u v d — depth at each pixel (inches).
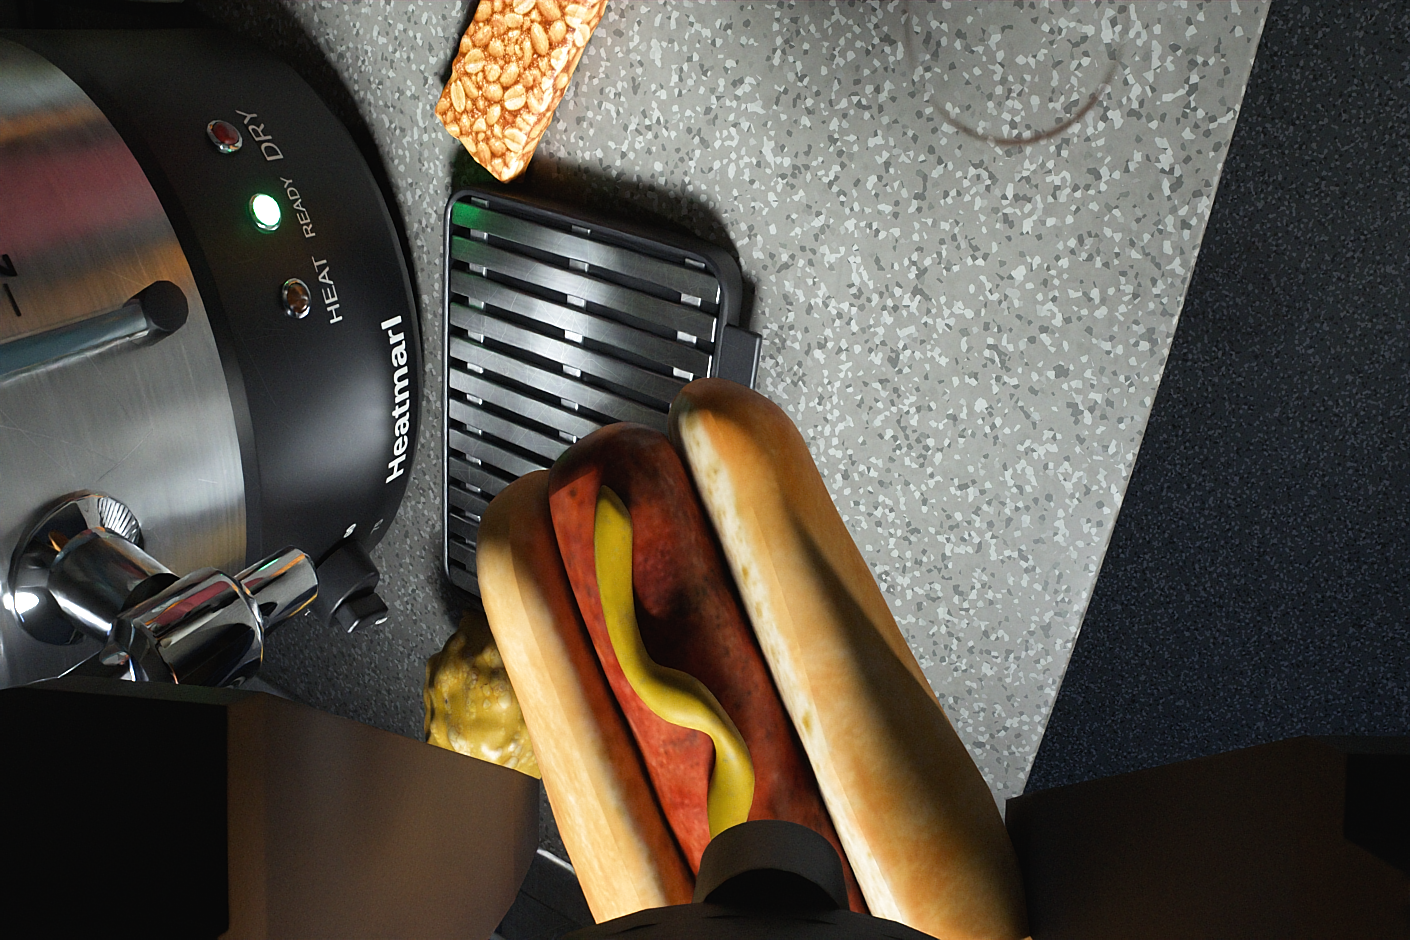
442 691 15.08
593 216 12.83
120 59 11.88
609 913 4.98
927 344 11.94
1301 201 38.13
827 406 12.86
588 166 13.26
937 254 11.49
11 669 9.53
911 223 11.50
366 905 3.74
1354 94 35.91
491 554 4.98
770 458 4.79
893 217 11.58
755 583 4.76
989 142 10.75
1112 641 48.94
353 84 14.67
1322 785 2.74
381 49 14.18
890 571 13.28
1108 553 47.49
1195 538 45.13
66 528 9.56
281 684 21.62
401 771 4.03
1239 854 3.16
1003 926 4.78
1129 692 49.43
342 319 13.36
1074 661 50.33
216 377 11.46
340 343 13.34
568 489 4.89
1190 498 44.62
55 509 9.49
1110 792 4.15
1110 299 10.72
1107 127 10.10
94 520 9.85
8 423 9.10
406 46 13.96
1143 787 3.86
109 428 10.13
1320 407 40.47
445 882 4.42
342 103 14.90
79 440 9.81
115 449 10.22
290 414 12.60
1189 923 3.45
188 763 2.89
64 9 17.34
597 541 4.60
